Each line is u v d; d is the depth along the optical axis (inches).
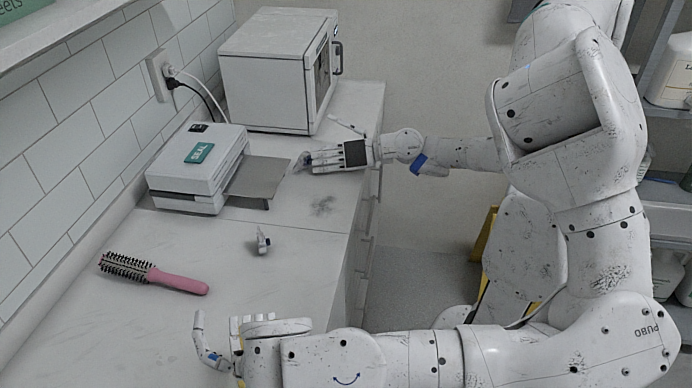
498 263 33.95
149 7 43.65
